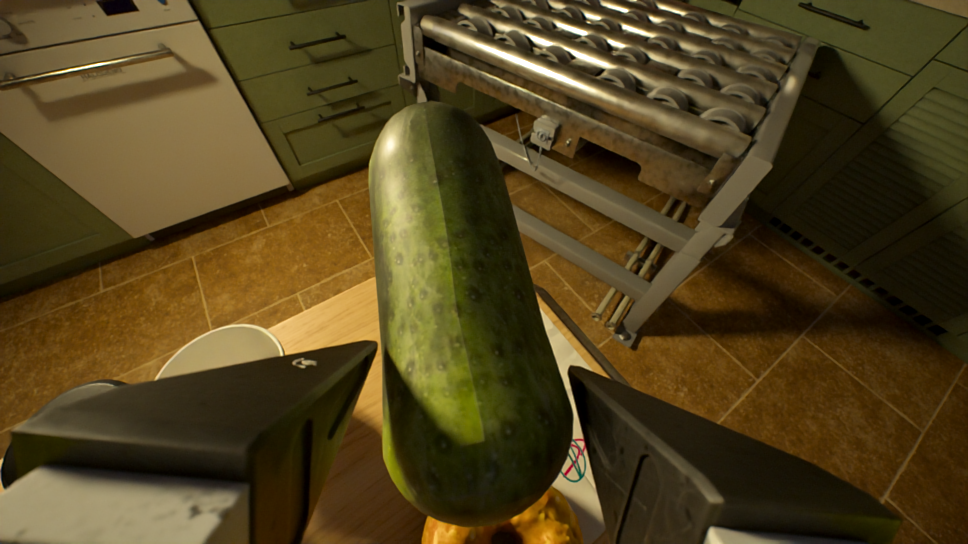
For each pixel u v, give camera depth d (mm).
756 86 854
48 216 1148
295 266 1407
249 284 1351
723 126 700
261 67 1190
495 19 1000
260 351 261
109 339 1203
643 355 1244
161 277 1354
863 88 1142
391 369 94
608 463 73
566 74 809
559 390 92
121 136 1093
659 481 56
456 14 1016
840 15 1113
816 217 1413
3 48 849
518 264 106
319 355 79
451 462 75
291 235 1499
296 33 1180
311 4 1148
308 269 1401
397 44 1394
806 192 1398
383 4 1268
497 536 243
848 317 1369
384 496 254
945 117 1033
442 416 79
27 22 842
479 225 103
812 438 1105
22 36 852
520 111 2125
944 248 1158
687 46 1014
